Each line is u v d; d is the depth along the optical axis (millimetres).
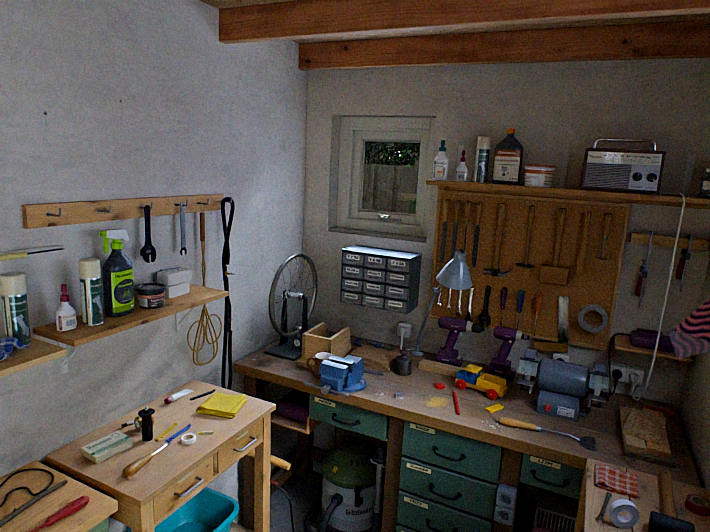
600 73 1954
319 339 2213
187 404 1834
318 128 2541
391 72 2325
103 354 1631
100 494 1328
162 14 1663
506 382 2163
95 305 1437
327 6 1699
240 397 1860
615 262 2018
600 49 1861
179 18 1730
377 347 2482
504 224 2188
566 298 2111
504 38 2002
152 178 1719
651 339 1902
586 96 1988
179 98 1780
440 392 2038
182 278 1792
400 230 2537
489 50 2034
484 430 1758
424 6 1557
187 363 1999
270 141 2307
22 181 1325
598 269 2050
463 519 1873
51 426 1494
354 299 2450
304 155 2589
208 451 1550
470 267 2287
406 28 1601
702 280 1916
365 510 2320
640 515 1321
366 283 2492
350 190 2643
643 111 1911
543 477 1710
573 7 1379
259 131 2223
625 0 1322
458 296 2334
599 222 2020
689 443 1784
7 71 1254
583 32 1876
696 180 1872
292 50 2368
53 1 1333
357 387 2014
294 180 2535
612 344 2096
